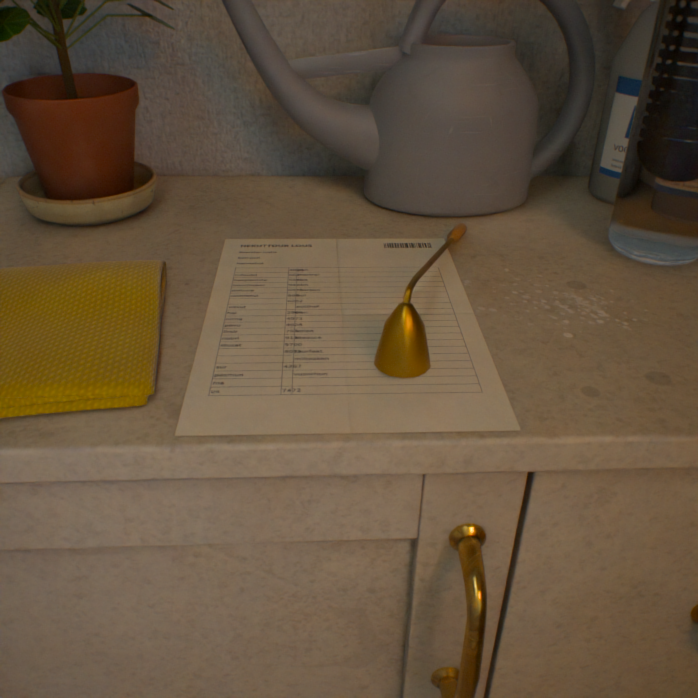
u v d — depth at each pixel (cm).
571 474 37.1
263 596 42.1
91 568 40.1
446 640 43.9
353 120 57.2
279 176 67.1
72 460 33.4
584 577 41.5
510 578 41.7
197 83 64.3
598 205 61.8
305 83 56.5
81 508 36.7
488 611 42.7
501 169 57.1
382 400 36.6
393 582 42.1
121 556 39.8
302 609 42.9
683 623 44.3
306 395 36.9
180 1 60.7
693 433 34.8
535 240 55.0
